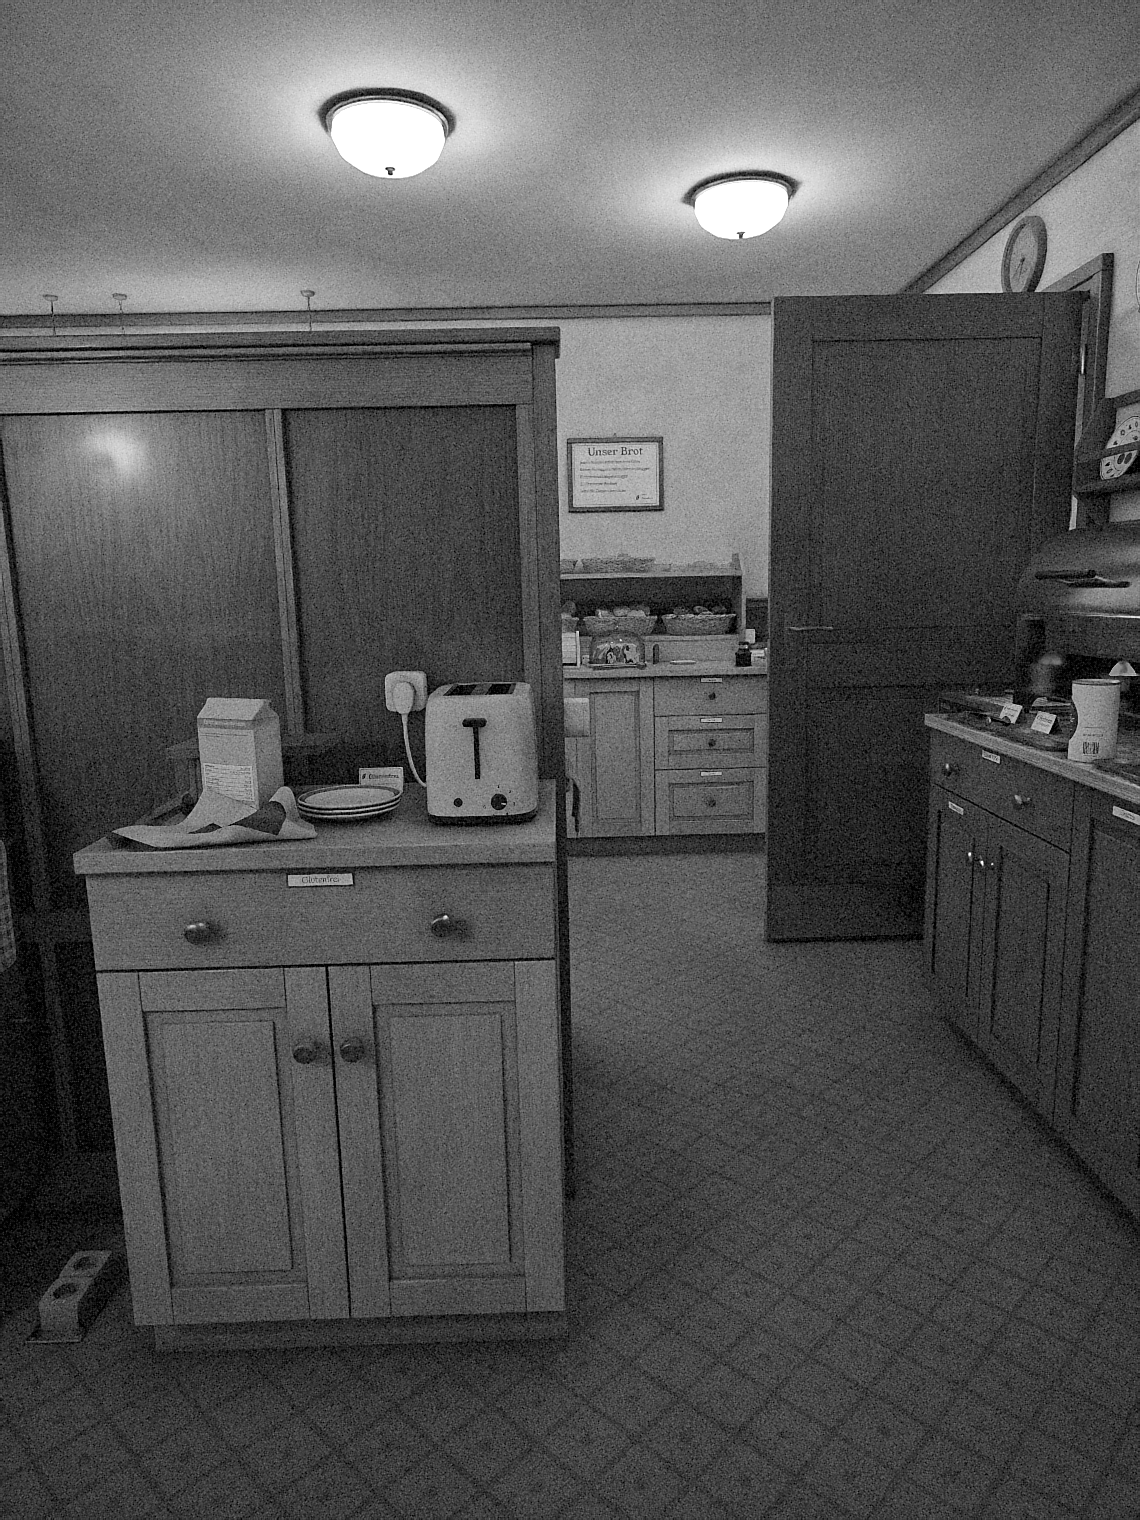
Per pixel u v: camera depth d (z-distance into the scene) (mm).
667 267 4080
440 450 1720
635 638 4350
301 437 1711
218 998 1407
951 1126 2172
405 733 1724
